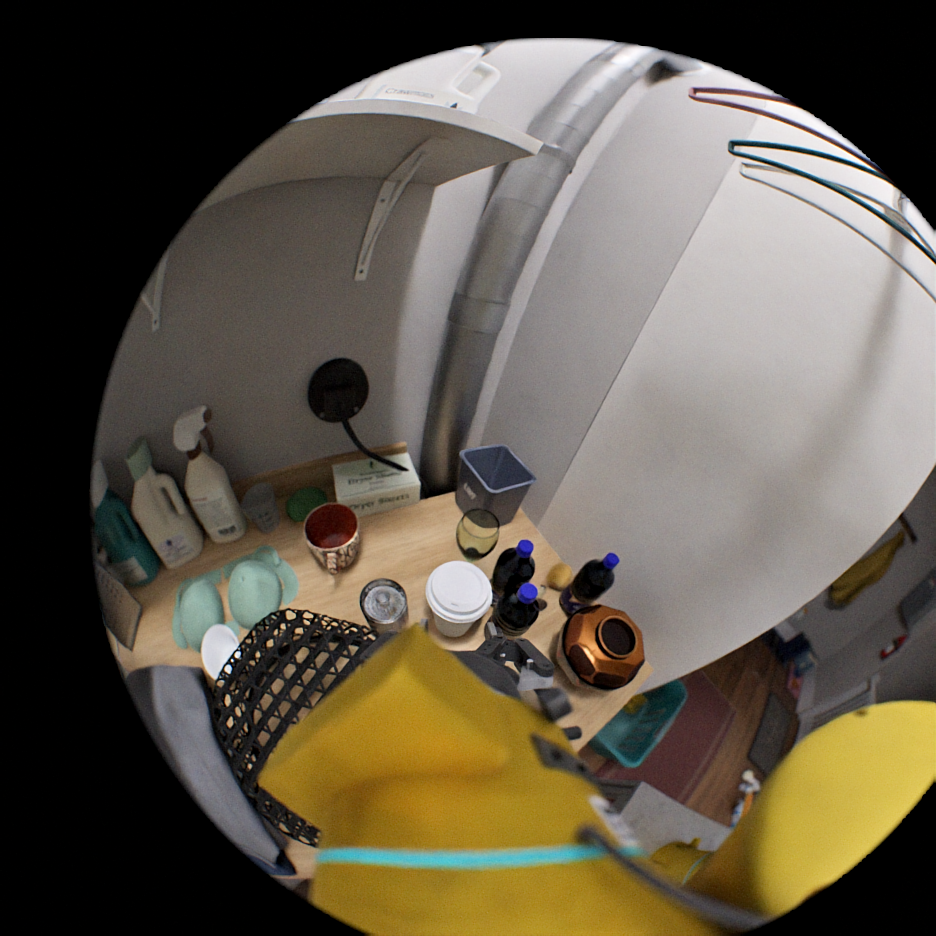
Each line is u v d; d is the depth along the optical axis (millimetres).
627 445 455
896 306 97
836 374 206
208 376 177
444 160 131
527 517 686
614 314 400
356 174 125
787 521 299
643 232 309
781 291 217
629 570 510
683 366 353
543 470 611
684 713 1307
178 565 188
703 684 1488
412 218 256
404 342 432
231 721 130
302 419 383
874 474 197
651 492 444
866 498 210
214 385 197
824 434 240
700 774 1013
